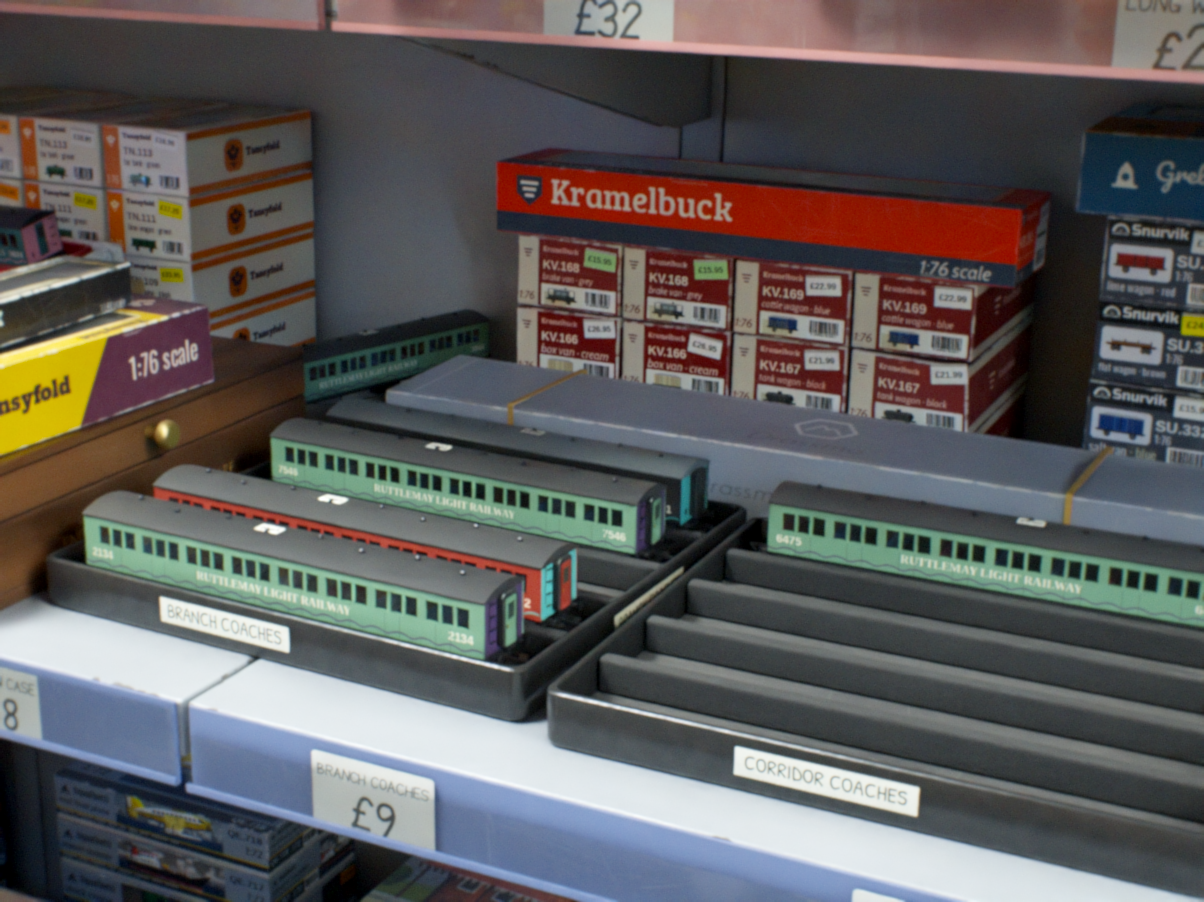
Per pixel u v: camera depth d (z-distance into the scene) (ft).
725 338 3.585
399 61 4.347
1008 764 2.373
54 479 3.002
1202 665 2.731
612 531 3.021
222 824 4.585
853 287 3.456
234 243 4.258
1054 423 3.874
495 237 4.358
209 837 4.617
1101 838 2.185
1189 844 2.139
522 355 3.798
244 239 4.291
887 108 3.853
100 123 4.145
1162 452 3.262
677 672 2.566
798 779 2.344
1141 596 2.784
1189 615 2.760
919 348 3.414
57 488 3.012
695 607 2.895
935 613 2.897
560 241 3.693
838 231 3.425
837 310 3.463
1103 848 2.187
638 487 3.025
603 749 2.465
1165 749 2.447
